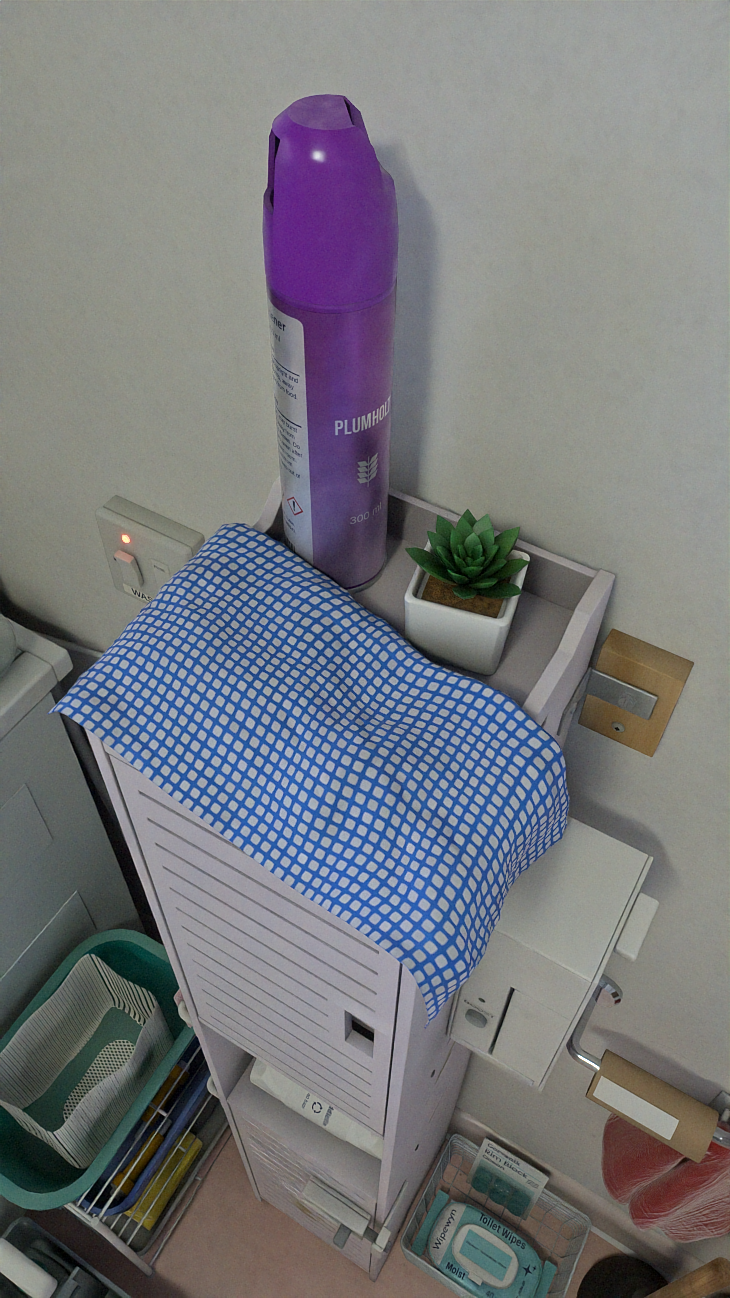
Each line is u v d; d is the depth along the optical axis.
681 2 0.338
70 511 0.792
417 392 0.516
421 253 0.458
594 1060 0.823
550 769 0.440
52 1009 1.017
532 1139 1.265
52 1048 1.080
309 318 0.401
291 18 0.414
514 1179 1.302
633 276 0.412
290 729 0.448
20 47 0.500
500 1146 1.320
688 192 0.378
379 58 0.406
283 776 0.438
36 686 0.848
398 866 0.411
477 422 0.508
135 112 0.489
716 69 0.346
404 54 0.399
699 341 0.416
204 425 0.628
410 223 0.450
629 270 0.411
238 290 0.533
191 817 0.483
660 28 0.346
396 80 0.408
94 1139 1.054
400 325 0.492
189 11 0.437
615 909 0.560
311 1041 0.650
